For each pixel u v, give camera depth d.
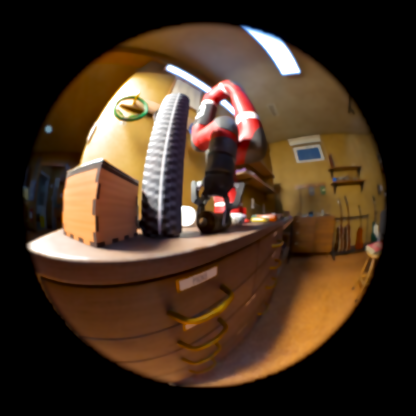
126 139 0.450
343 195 1.142
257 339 0.331
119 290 0.074
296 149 2.016
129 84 0.366
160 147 0.192
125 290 0.078
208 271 0.160
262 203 1.678
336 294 0.305
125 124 0.431
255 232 0.270
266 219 0.503
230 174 0.286
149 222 0.183
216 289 0.173
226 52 0.433
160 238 0.184
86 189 0.088
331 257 1.057
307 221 1.534
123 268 0.078
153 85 0.501
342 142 0.944
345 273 0.457
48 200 1.378
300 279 0.930
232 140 0.288
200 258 0.143
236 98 0.362
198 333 0.132
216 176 0.294
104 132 0.354
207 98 0.456
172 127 0.200
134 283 0.090
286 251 1.362
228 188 0.278
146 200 0.188
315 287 0.636
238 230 0.292
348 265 0.533
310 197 1.780
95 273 0.057
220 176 0.290
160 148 0.192
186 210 0.370
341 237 0.951
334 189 1.307
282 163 2.251
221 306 0.122
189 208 0.372
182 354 0.091
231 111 1.212
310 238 1.449
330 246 1.102
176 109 0.204
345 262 0.651
